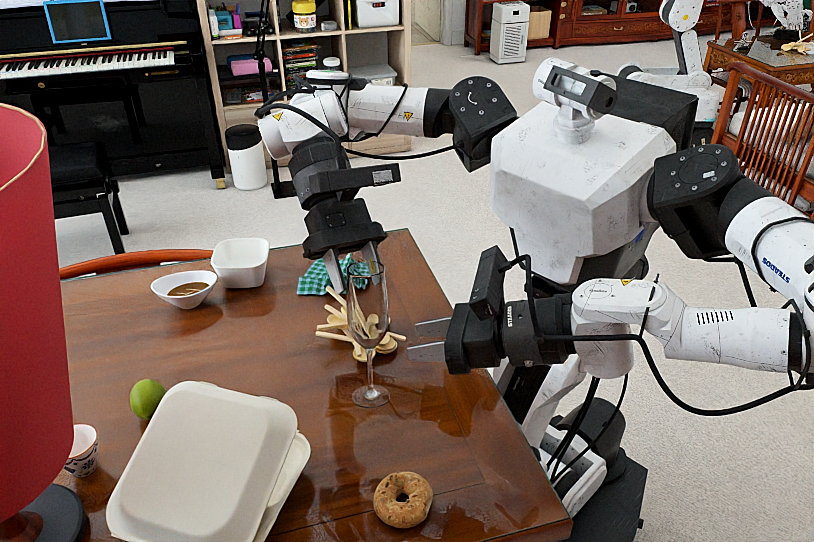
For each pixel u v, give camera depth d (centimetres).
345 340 122.8
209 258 149.3
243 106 354.7
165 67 312.5
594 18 569.7
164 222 328.0
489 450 103.1
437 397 112.9
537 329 78.7
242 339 126.0
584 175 95.9
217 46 372.2
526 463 100.9
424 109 115.0
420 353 88.0
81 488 97.7
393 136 389.6
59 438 76.4
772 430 212.7
